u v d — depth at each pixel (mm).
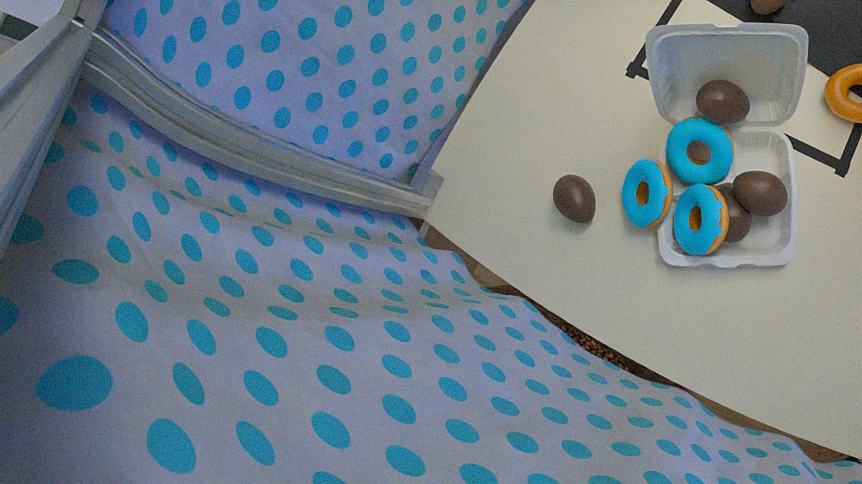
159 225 87
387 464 154
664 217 566
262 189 308
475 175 643
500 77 692
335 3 369
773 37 521
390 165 578
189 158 186
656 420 420
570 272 601
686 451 375
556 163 648
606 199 632
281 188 349
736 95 558
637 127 664
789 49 521
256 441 70
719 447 438
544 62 698
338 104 438
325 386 167
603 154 652
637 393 492
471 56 661
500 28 712
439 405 249
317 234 344
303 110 384
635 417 414
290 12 310
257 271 206
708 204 543
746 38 523
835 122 663
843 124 662
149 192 82
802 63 522
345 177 429
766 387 552
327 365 186
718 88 552
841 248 608
